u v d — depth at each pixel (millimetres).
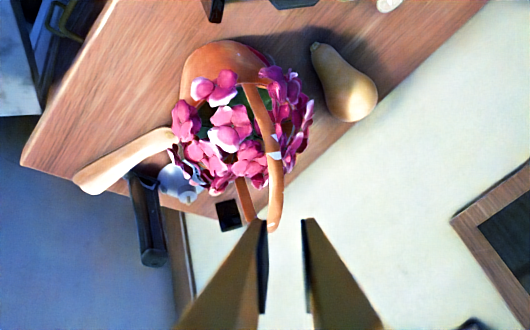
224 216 625
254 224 139
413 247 475
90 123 466
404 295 464
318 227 132
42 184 764
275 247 648
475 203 422
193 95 333
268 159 299
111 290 712
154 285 787
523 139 422
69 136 471
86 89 433
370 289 499
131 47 413
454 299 421
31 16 1111
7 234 643
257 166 373
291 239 628
